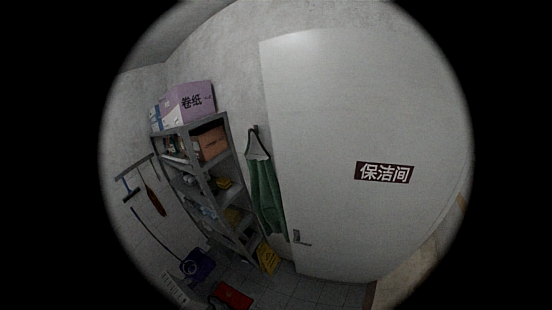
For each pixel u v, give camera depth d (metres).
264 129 0.726
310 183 0.581
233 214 1.027
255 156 0.835
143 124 0.805
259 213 1.007
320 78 0.384
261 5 0.394
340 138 0.447
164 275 0.711
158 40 0.418
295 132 0.505
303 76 0.401
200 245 1.436
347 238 0.654
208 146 0.720
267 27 0.460
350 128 0.418
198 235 1.437
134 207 0.691
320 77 0.383
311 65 0.374
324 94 0.404
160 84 0.878
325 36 0.309
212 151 0.751
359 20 0.309
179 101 0.521
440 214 0.369
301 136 0.502
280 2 0.365
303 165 0.555
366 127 0.394
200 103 0.647
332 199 0.573
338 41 0.303
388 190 0.445
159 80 0.851
